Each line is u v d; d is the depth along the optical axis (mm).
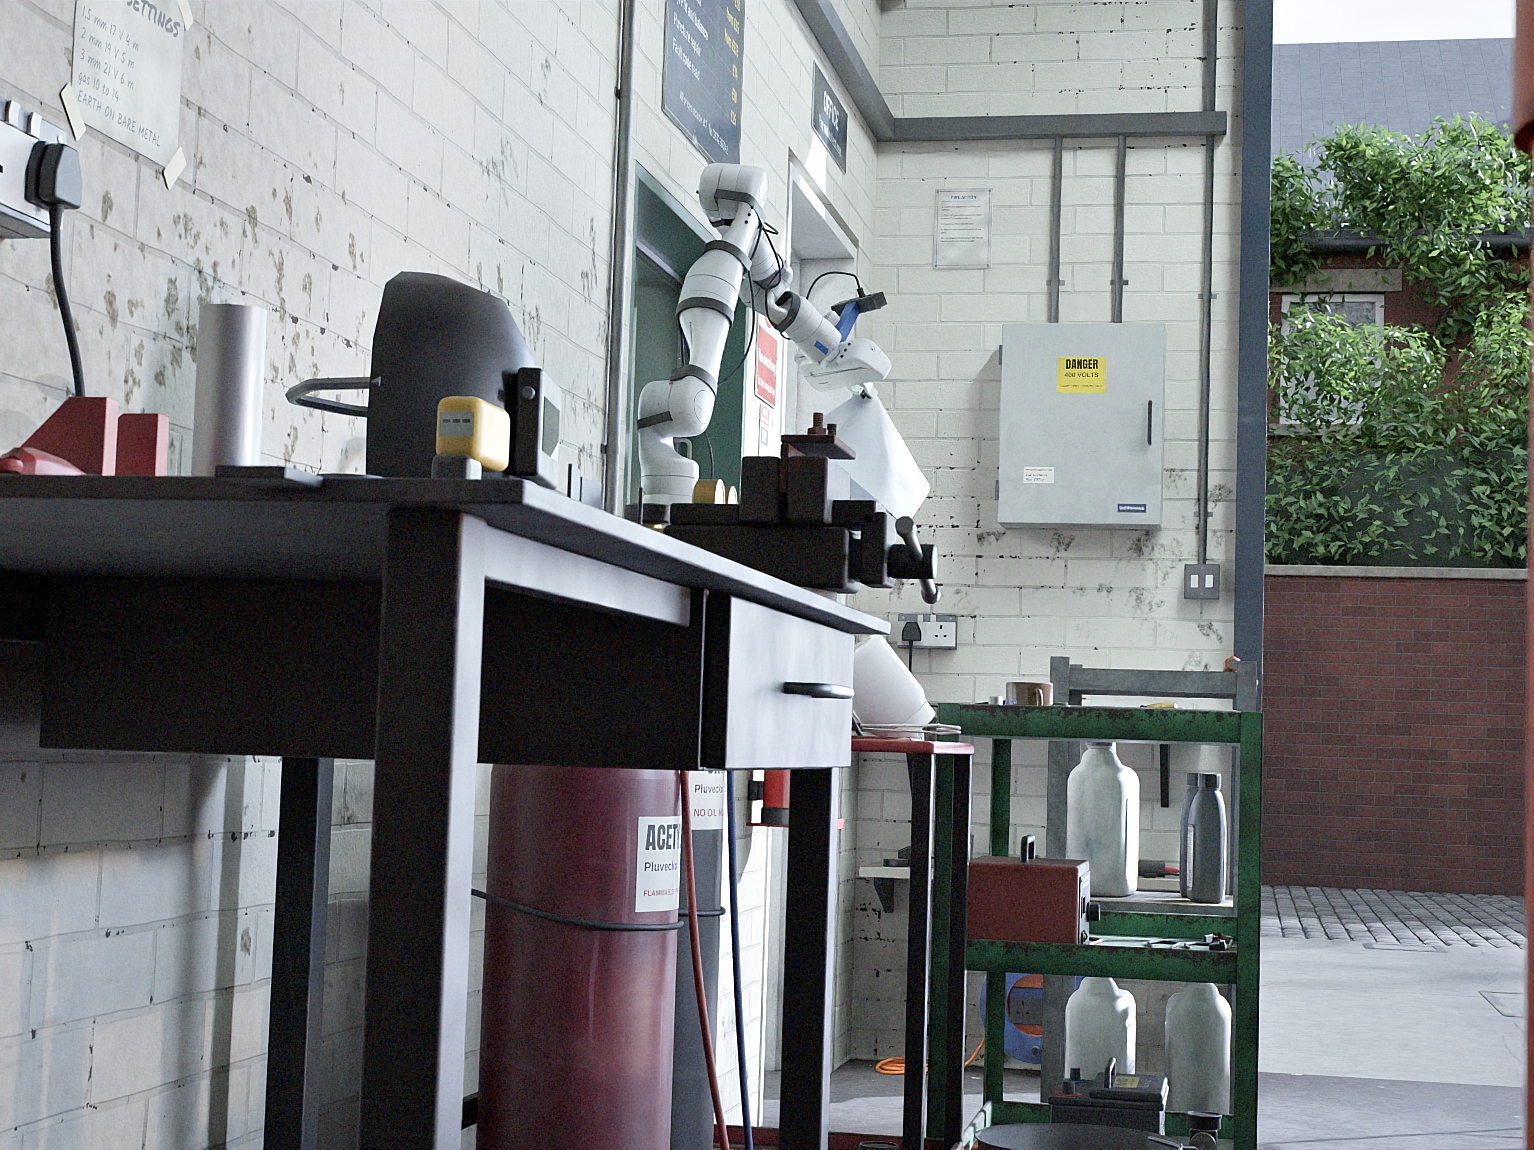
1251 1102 3335
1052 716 3438
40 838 1947
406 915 1140
